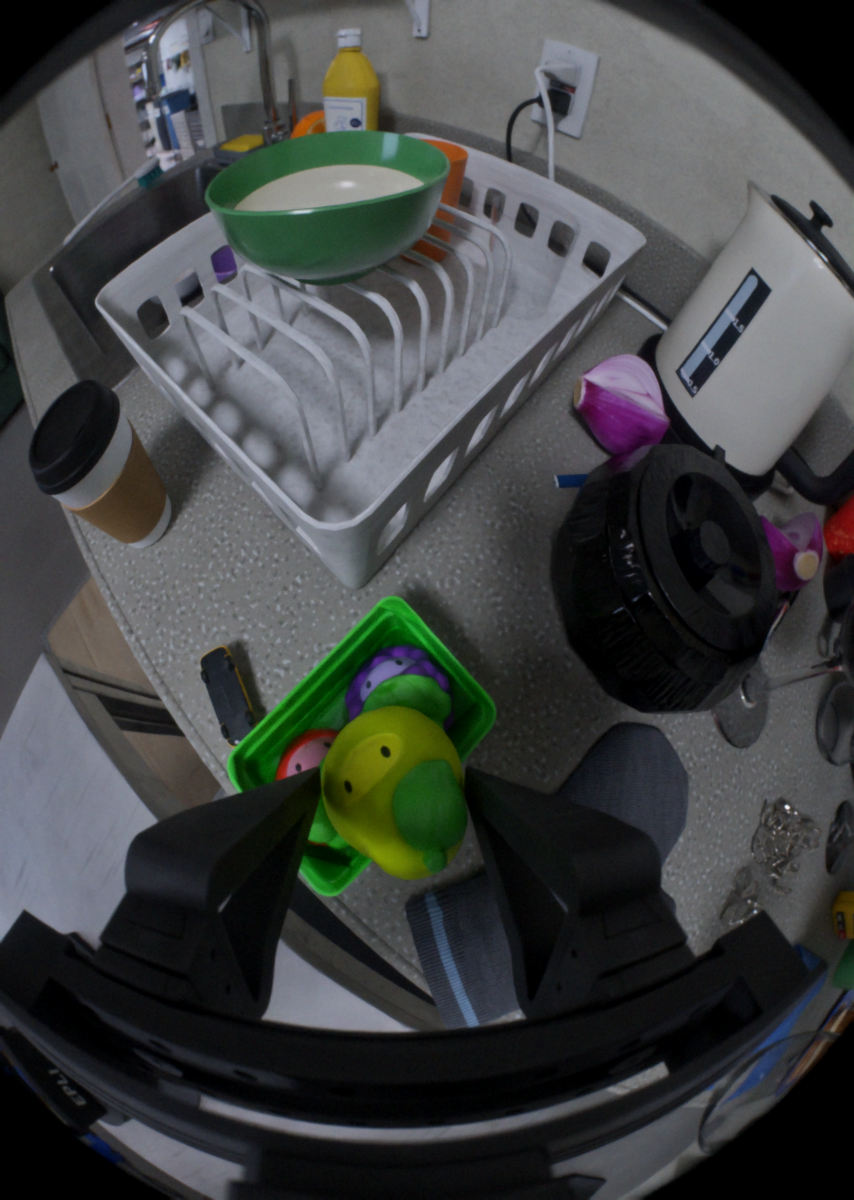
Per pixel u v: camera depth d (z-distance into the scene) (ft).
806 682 0.765
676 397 0.880
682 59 0.382
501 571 0.831
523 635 0.789
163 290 0.828
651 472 0.576
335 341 1.021
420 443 0.914
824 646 0.802
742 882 0.603
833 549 0.886
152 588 0.786
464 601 0.807
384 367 0.991
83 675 1.014
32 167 2.814
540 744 0.721
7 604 3.665
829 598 0.827
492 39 0.744
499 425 0.881
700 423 0.841
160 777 3.259
